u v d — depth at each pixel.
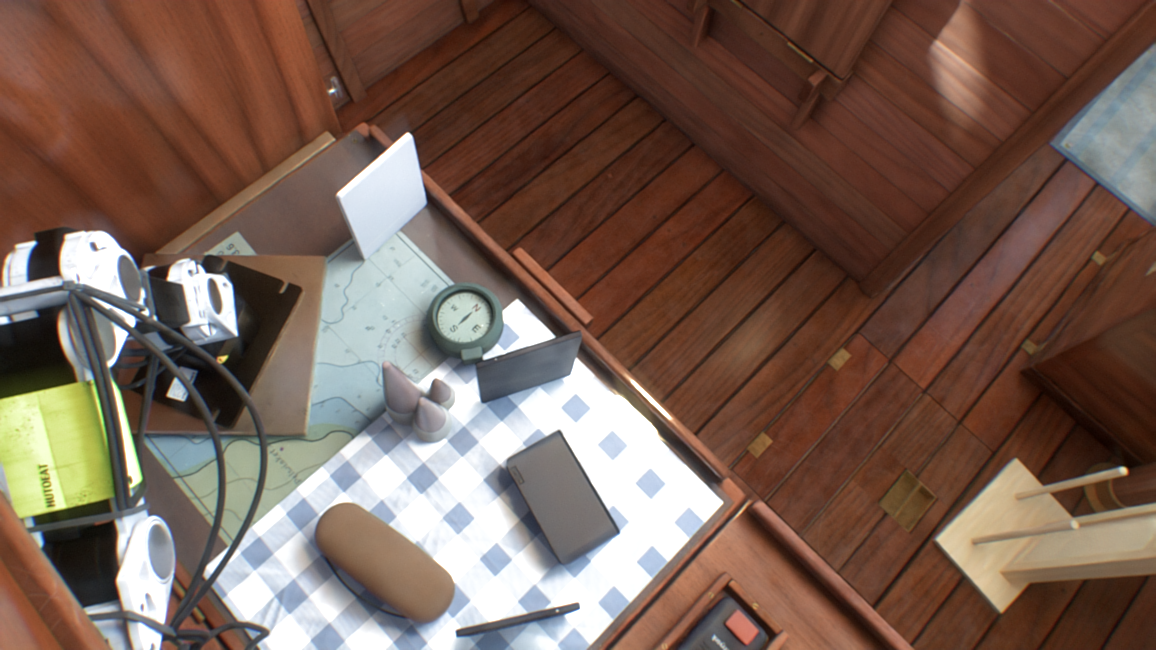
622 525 0.819
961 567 1.654
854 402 1.801
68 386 0.465
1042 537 1.662
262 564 0.783
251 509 0.478
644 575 0.801
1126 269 1.792
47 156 0.703
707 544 0.822
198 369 0.835
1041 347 1.834
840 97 1.543
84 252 0.509
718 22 1.664
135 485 0.503
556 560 0.802
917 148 1.481
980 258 1.970
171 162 0.826
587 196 1.962
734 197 1.987
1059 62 1.154
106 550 0.467
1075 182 2.070
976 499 1.712
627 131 2.044
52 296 0.460
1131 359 1.571
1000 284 1.938
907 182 1.560
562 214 1.939
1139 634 1.634
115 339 0.497
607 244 1.915
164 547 0.498
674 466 0.846
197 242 0.918
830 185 1.744
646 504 0.829
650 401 0.847
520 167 1.983
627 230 1.933
